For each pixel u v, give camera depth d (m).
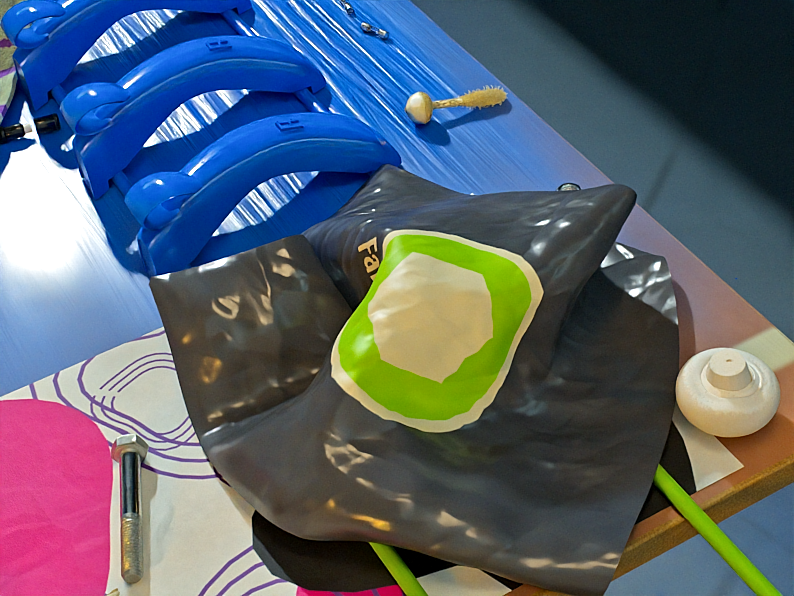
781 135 2.083
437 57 0.953
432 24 0.980
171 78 0.885
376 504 0.650
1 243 0.855
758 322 0.765
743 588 1.557
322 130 0.847
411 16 0.989
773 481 0.701
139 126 0.879
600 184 0.852
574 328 0.757
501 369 0.709
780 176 2.021
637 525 0.679
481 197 0.781
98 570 0.684
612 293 0.785
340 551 0.681
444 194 0.826
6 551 0.696
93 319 0.804
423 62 0.950
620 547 0.651
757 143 2.075
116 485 0.719
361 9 0.999
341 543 0.684
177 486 0.716
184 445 0.734
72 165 0.901
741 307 0.773
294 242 0.756
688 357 0.751
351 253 0.756
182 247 0.809
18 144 0.921
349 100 0.927
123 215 0.864
